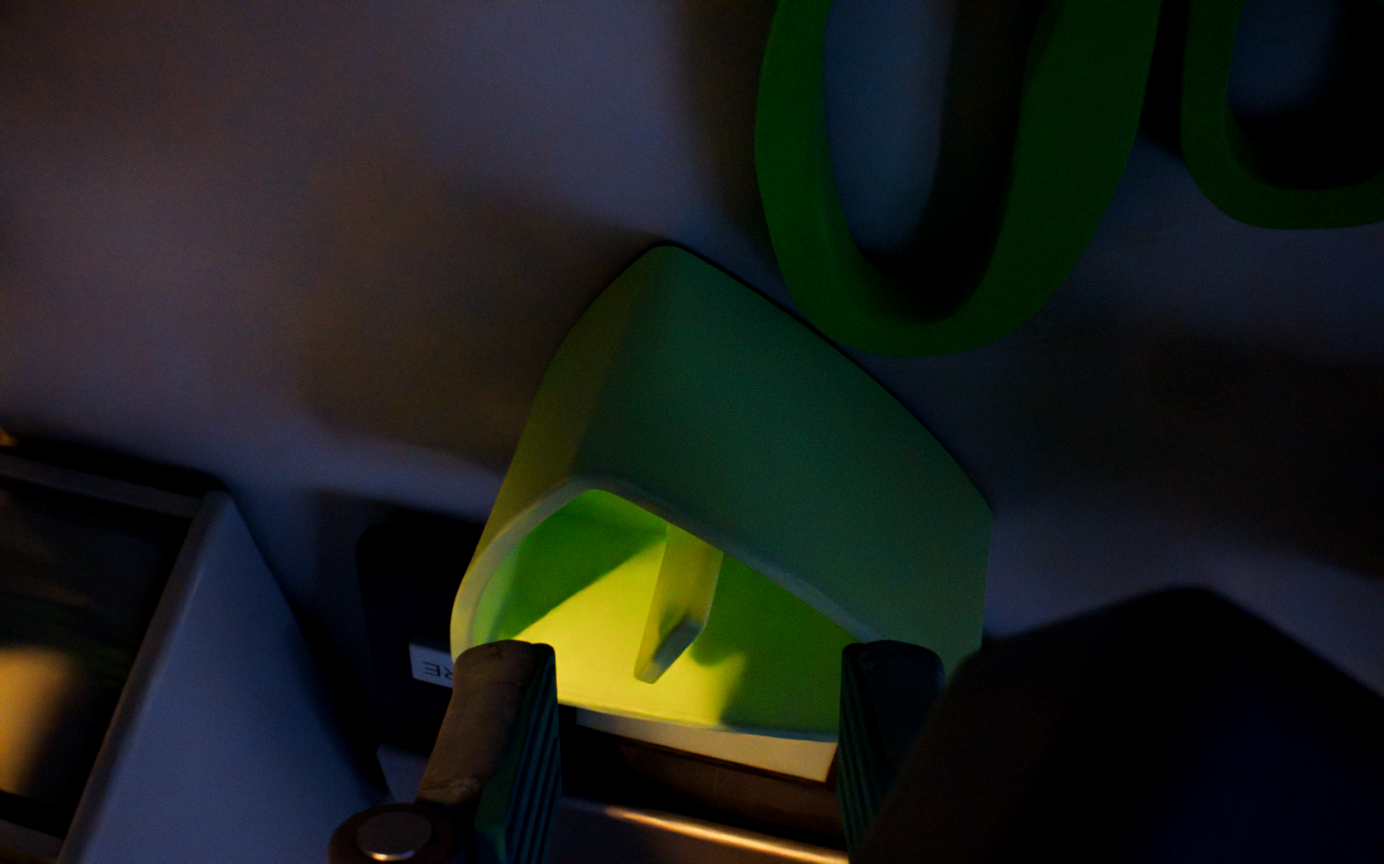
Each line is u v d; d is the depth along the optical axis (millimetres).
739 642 290
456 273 259
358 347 287
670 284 232
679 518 216
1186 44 167
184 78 230
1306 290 212
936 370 250
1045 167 188
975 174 209
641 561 302
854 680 193
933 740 65
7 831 305
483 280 259
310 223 256
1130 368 237
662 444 219
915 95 199
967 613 263
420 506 339
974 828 53
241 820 388
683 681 288
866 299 224
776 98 189
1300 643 51
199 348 302
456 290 263
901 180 214
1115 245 214
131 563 381
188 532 342
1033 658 58
